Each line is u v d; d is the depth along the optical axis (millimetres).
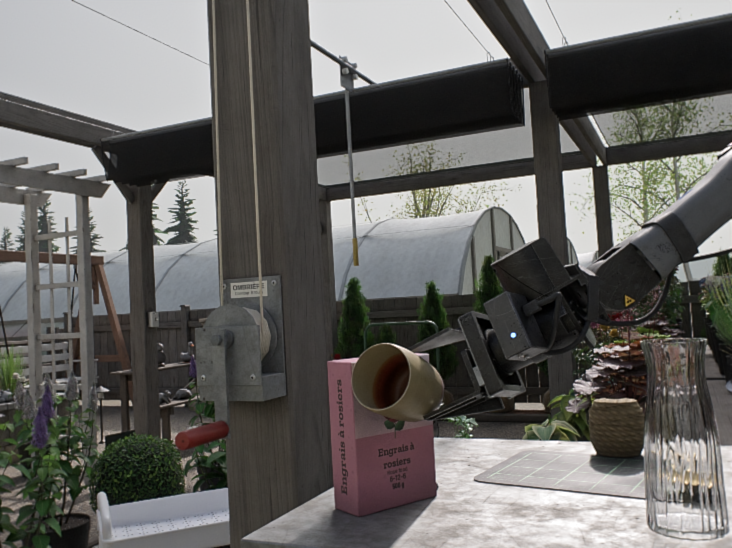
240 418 1200
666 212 803
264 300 1180
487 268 6983
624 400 1107
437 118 3936
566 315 778
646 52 3463
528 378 7324
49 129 4582
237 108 1220
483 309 6922
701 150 6491
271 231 1184
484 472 1042
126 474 2693
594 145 5921
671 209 807
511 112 3770
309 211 1264
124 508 2237
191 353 6531
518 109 3922
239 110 1218
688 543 711
